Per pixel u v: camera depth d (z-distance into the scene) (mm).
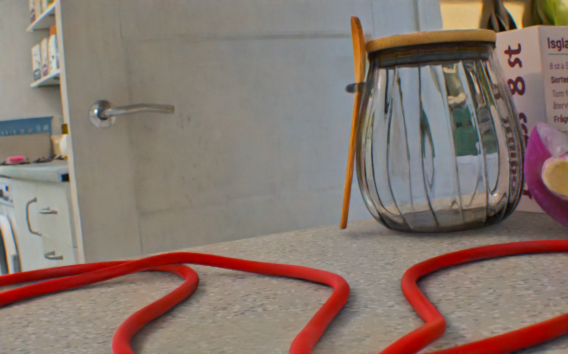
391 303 278
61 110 4492
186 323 275
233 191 1474
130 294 334
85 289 353
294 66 1527
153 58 1382
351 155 448
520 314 244
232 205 1465
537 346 208
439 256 330
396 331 240
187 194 1426
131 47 1365
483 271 317
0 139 3640
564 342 208
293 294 309
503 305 258
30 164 3444
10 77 4328
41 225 2663
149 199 1390
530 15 3775
